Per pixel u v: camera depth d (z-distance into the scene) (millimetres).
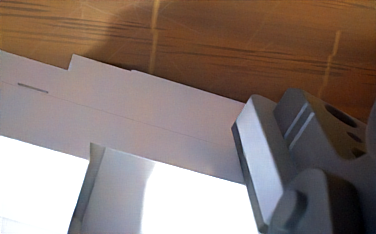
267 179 93
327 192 73
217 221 106
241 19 158
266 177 94
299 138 100
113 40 155
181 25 156
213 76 161
